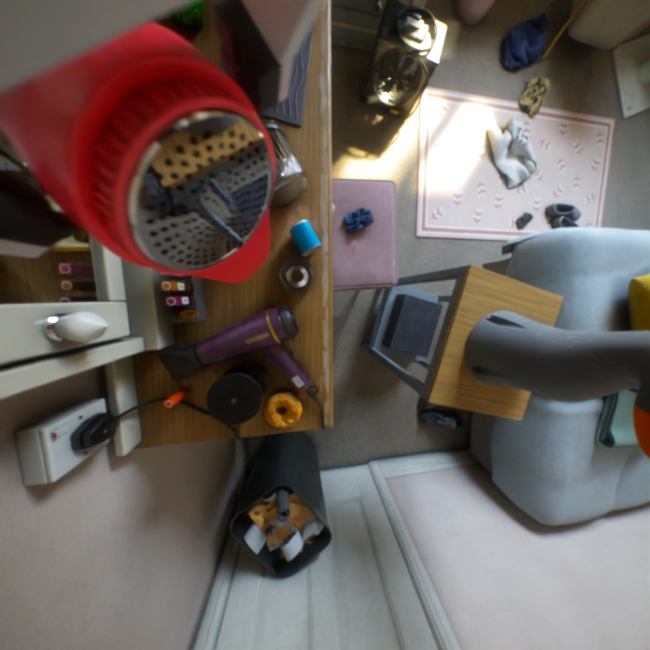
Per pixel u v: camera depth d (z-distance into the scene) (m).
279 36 0.057
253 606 0.757
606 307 0.823
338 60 1.108
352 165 1.178
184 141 0.051
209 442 0.824
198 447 0.739
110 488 0.405
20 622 0.275
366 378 1.333
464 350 0.609
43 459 0.282
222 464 0.947
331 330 0.486
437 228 1.296
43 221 0.052
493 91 1.266
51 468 0.284
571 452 0.902
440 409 1.450
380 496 1.169
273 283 0.451
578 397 0.424
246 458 1.263
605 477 0.956
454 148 1.259
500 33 1.234
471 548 0.927
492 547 0.930
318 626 0.711
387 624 0.718
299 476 0.904
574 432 0.893
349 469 1.354
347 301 1.258
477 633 0.694
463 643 0.674
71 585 0.335
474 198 1.315
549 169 1.380
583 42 1.211
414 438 1.440
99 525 0.382
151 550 0.507
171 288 0.352
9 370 0.205
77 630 0.342
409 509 1.098
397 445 1.424
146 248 0.061
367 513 1.079
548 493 0.925
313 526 0.834
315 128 0.431
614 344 0.364
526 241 0.972
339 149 1.157
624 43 1.376
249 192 0.083
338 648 0.666
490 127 1.276
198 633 0.687
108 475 0.401
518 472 1.011
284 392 0.470
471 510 1.091
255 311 0.451
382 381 1.354
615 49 1.249
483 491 1.196
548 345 0.446
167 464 0.572
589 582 0.815
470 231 1.335
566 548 0.925
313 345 0.480
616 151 1.457
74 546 0.340
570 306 0.831
